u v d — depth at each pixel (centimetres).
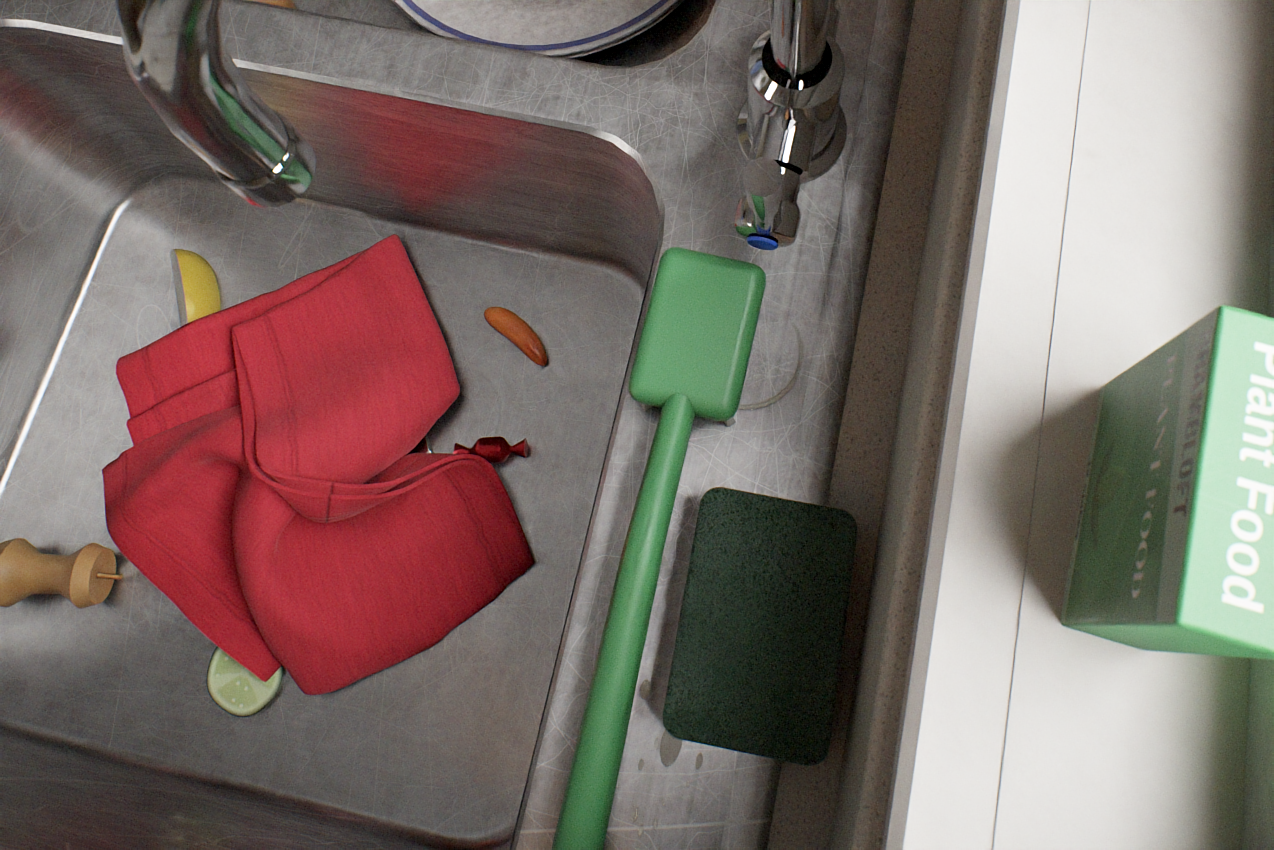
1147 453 29.2
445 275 76.2
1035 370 36.2
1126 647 33.2
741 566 47.8
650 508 47.5
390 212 76.9
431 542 69.7
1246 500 25.1
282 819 62.5
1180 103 39.2
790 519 48.4
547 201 68.7
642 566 46.7
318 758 66.2
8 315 70.8
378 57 60.6
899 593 41.2
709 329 50.9
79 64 65.5
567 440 72.1
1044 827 31.7
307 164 35.5
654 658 49.7
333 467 67.6
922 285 52.0
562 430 72.3
